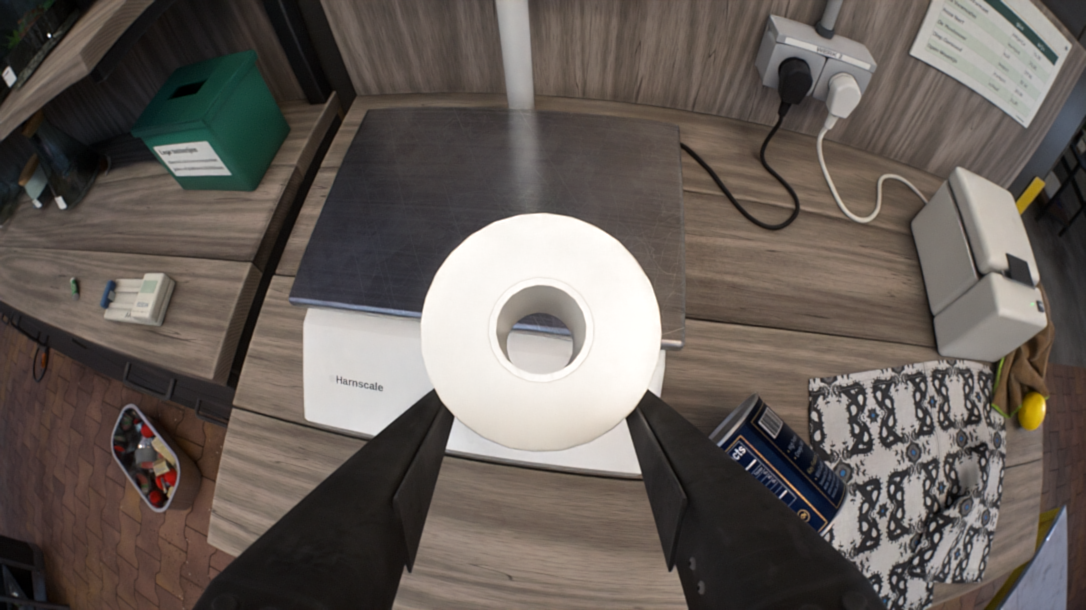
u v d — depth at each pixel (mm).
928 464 360
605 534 378
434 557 376
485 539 381
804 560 58
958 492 335
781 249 482
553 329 345
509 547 378
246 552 61
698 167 532
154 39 476
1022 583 256
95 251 561
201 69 468
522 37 380
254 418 433
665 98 560
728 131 557
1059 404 1092
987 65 303
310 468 411
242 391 445
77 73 202
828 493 300
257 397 442
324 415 387
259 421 431
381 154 426
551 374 131
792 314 450
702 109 564
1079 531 723
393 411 378
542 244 137
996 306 303
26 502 1142
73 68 195
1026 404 337
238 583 52
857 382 412
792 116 533
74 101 559
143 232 555
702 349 441
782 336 441
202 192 572
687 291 467
